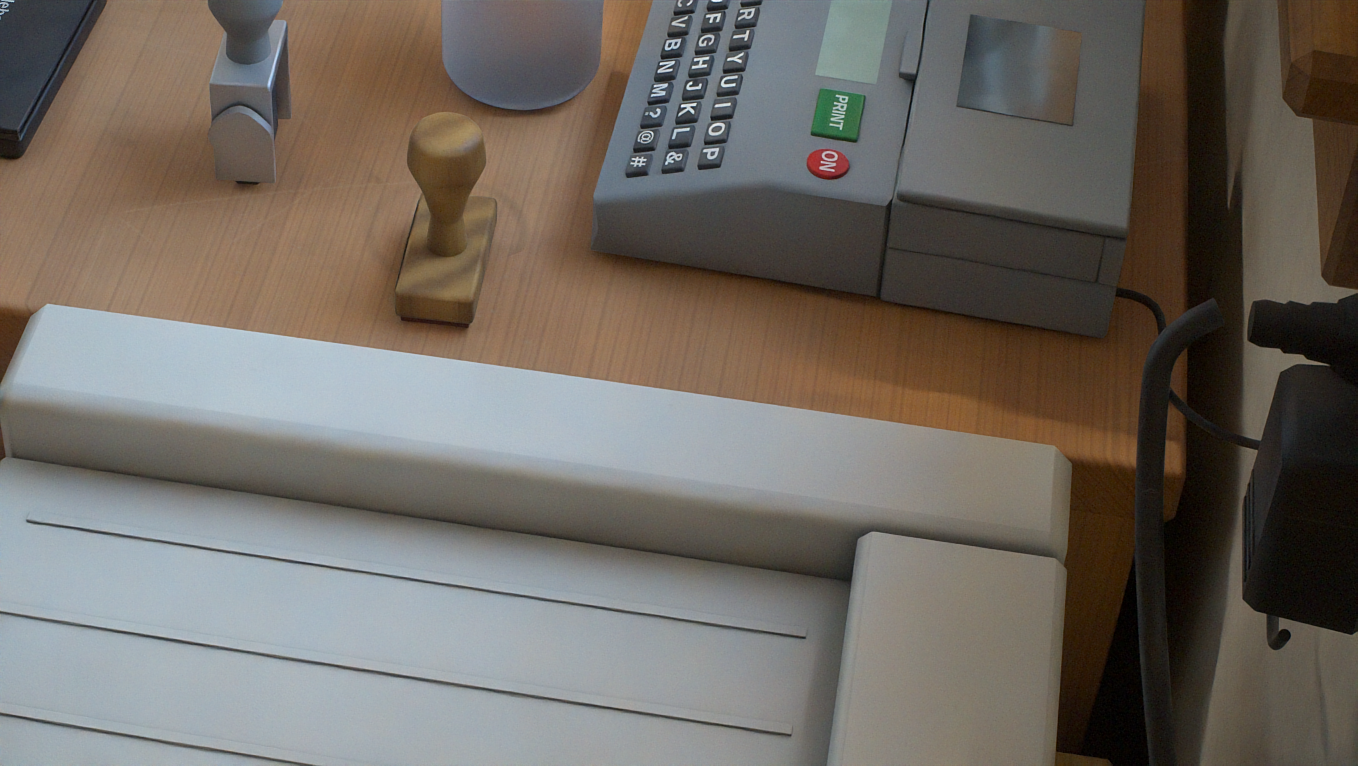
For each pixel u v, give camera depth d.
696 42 1.084
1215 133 1.199
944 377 1.010
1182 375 1.016
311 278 1.043
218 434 0.901
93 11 1.144
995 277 1.011
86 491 0.913
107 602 0.880
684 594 0.885
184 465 0.913
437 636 0.872
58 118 1.108
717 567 0.893
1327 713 0.757
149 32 1.148
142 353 0.919
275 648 0.866
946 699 0.821
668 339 1.022
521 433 0.896
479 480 0.891
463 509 0.902
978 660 0.832
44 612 0.875
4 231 1.060
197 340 0.924
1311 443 0.659
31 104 1.089
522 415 0.901
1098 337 1.021
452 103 1.116
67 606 0.878
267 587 0.885
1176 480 0.981
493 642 0.870
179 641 0.869
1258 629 0.902
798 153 1.016
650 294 1.039
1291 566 0.678
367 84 1.124
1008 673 0.828
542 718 0.850
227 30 1.037
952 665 0.830
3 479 0.916
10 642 0.868
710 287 1.042
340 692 0.856
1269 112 1.033
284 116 1.101
